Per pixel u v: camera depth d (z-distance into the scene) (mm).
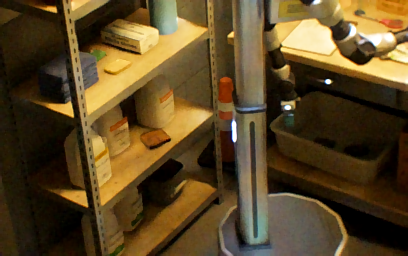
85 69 3248
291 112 3520
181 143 3684
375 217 3908
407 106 3295
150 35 3489
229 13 4410
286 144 3915
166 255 3833
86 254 3744
